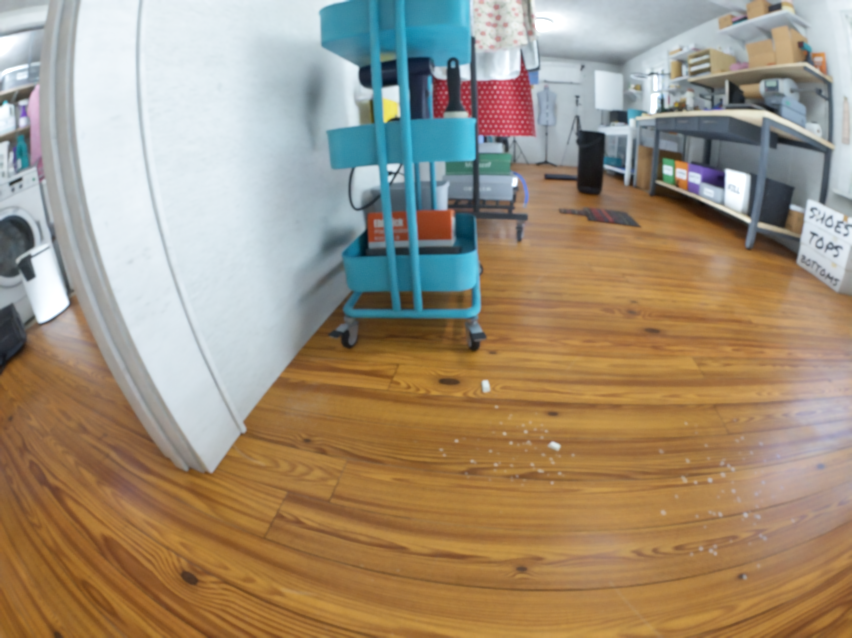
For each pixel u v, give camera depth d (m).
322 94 0.769
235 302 0.577
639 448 0.504
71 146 0.206
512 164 5.782
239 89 0.478
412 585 0.348
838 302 0.924
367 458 0.532
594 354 0.747
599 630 0.267
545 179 3.707
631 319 0.875
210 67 0.391
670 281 1.100
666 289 1.040
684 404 0.576
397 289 0.734
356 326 0.804
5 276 0.917
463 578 0.354
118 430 0.543
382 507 0.452
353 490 0.477
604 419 0.573
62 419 0.538
